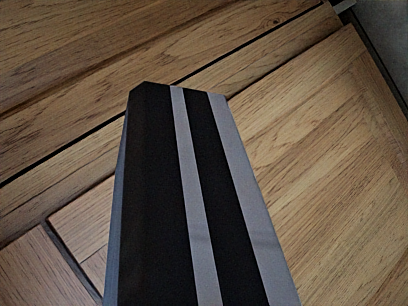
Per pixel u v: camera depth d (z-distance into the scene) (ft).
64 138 1.553
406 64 2.689
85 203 1.474
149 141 0.169
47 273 1.361
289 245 1.865
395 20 2.589
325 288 1.913
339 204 2.064
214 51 1.974
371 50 2.823
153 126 0.180
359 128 2.256
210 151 0.175
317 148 2.071
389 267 2.179
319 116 2.135
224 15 2.051
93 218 1.477
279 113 1.994
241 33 2.078
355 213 2.106
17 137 1.471
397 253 2.228
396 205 2.276
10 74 1.511
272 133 1.981
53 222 1.407
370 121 2.331
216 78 1.946
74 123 1.584
